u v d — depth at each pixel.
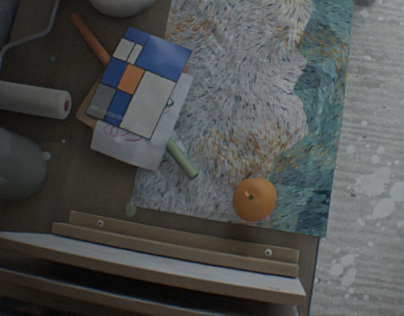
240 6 0.719
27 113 0.691
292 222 0.640
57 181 0.666
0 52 0.695
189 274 0.437
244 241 0.639
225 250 0.625
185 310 0.413
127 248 0.583
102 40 0.715
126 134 0.658
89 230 0.590
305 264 0.629
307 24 0.709
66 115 0.678
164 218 0.649
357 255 1.480
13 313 0.635
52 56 0.711
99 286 0.450
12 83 0.677
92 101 0.672
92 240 0.586
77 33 0.719
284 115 0.678
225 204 0.650
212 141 0.672
